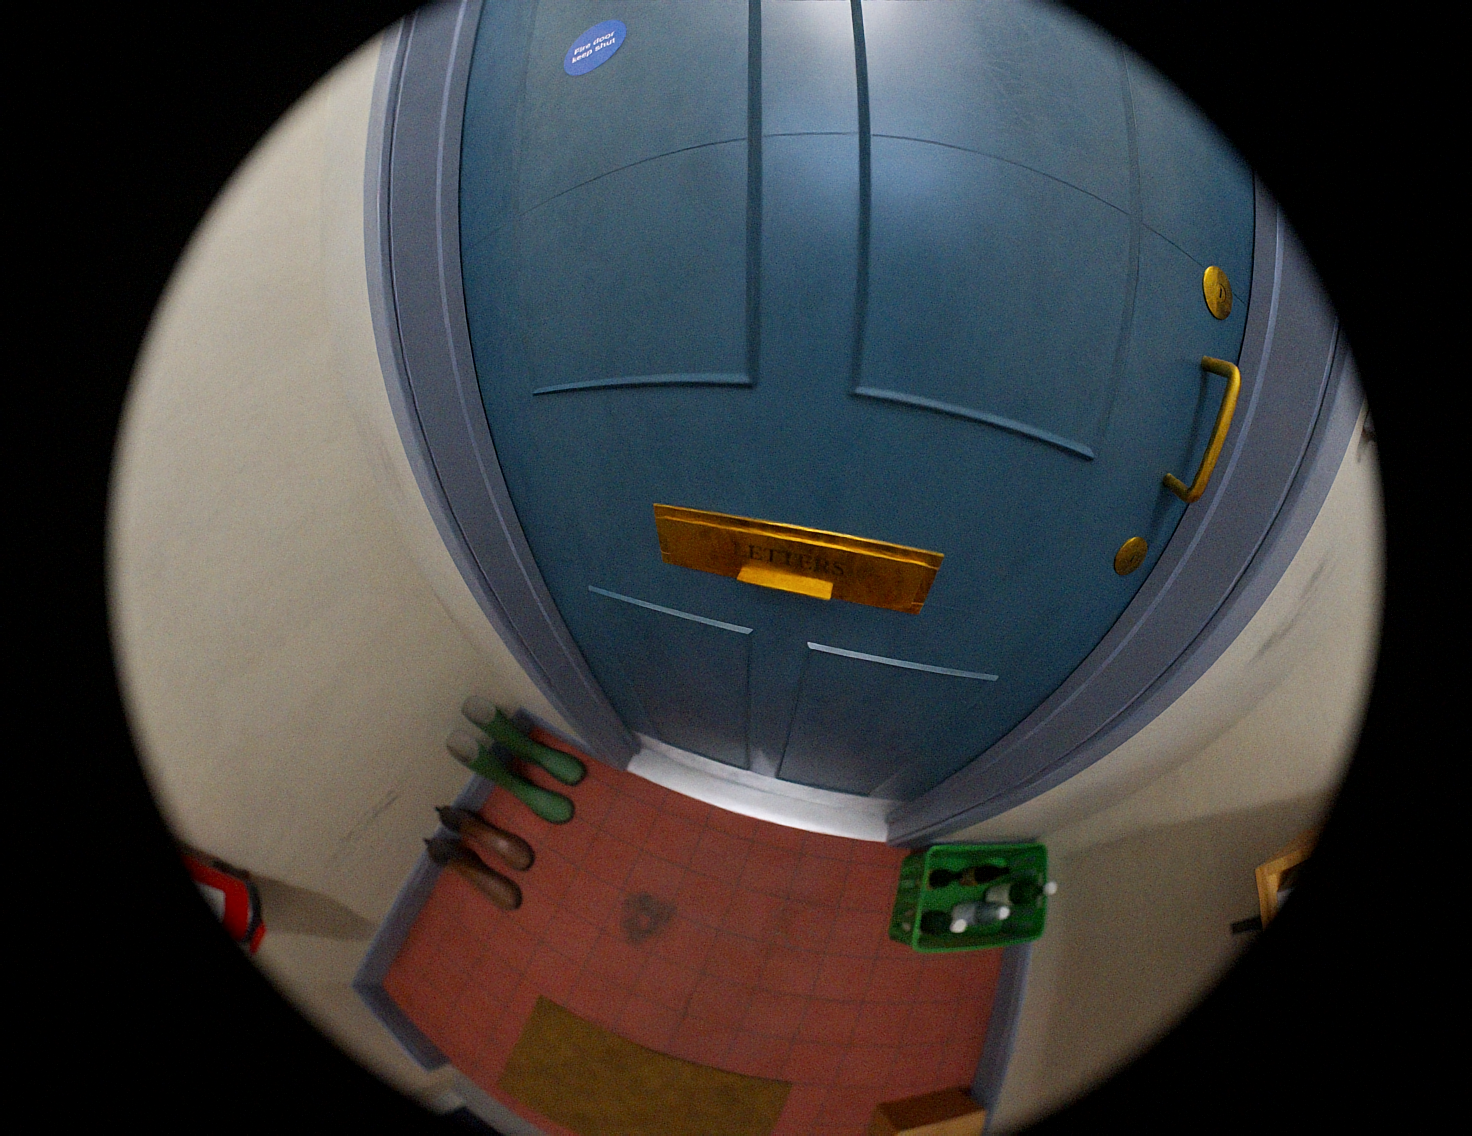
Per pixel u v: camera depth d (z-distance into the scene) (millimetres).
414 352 224
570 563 476
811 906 604
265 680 177
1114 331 117
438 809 549
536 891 559
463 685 738
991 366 181
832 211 150
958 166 96
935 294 167
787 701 516
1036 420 188
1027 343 159
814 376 234
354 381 274
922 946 389
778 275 192
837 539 310
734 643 461
